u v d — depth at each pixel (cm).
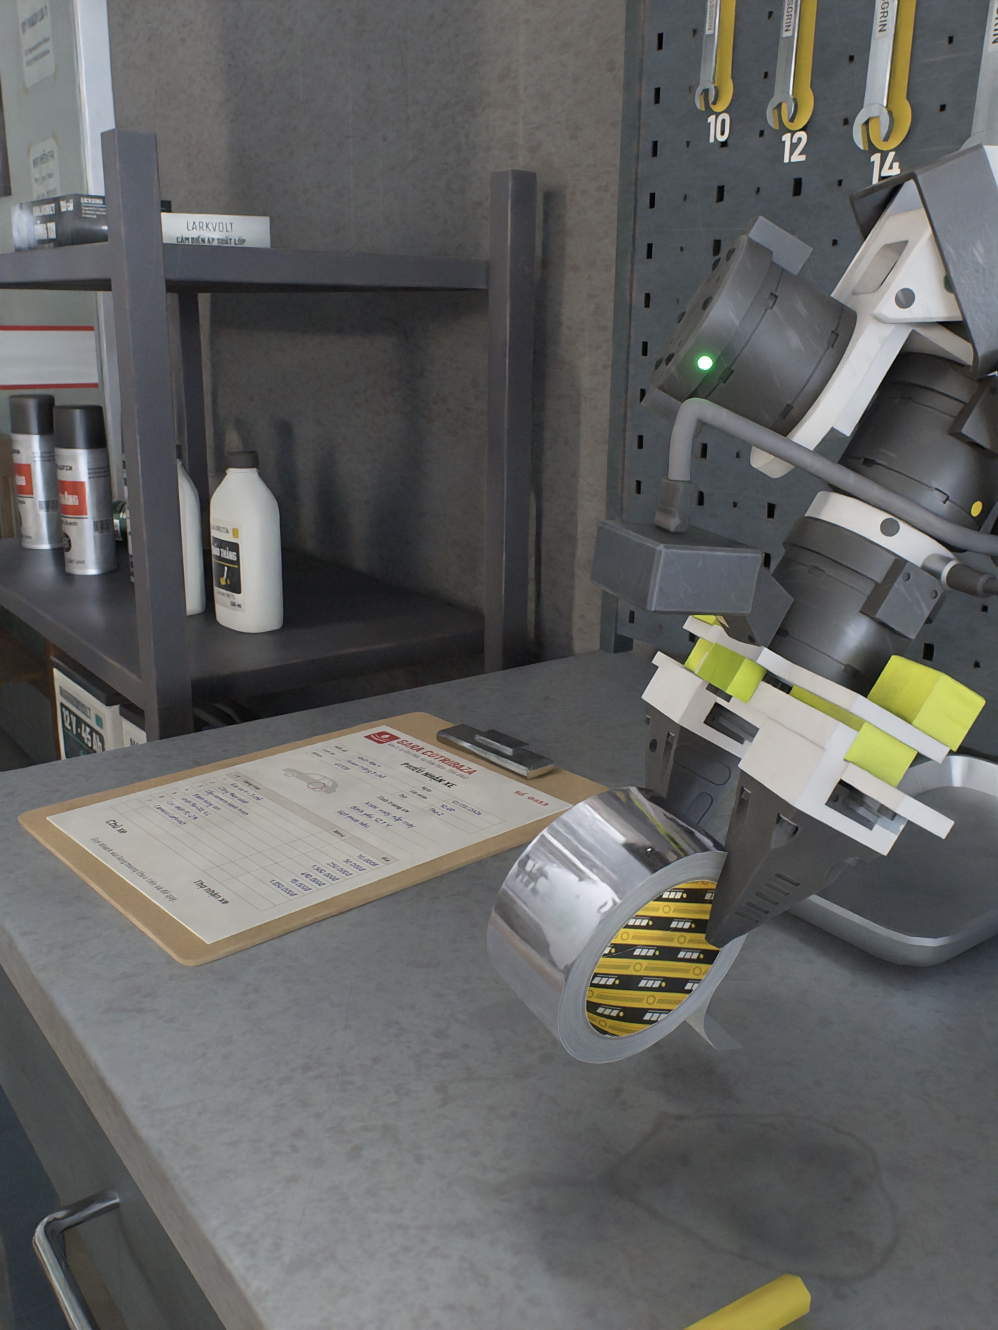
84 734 170.0
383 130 139.3
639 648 117.5
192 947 58.3
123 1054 50.4
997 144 71.5
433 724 90.3
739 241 40.7
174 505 99.7
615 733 89.9
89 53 200.4
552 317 120.1
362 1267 39.4
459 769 81.1
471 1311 37.7
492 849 69.4
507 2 118.0
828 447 87.8
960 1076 49.8
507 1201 42.4
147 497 98.2
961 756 77.9
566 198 115.6
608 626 110.7
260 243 122.3
